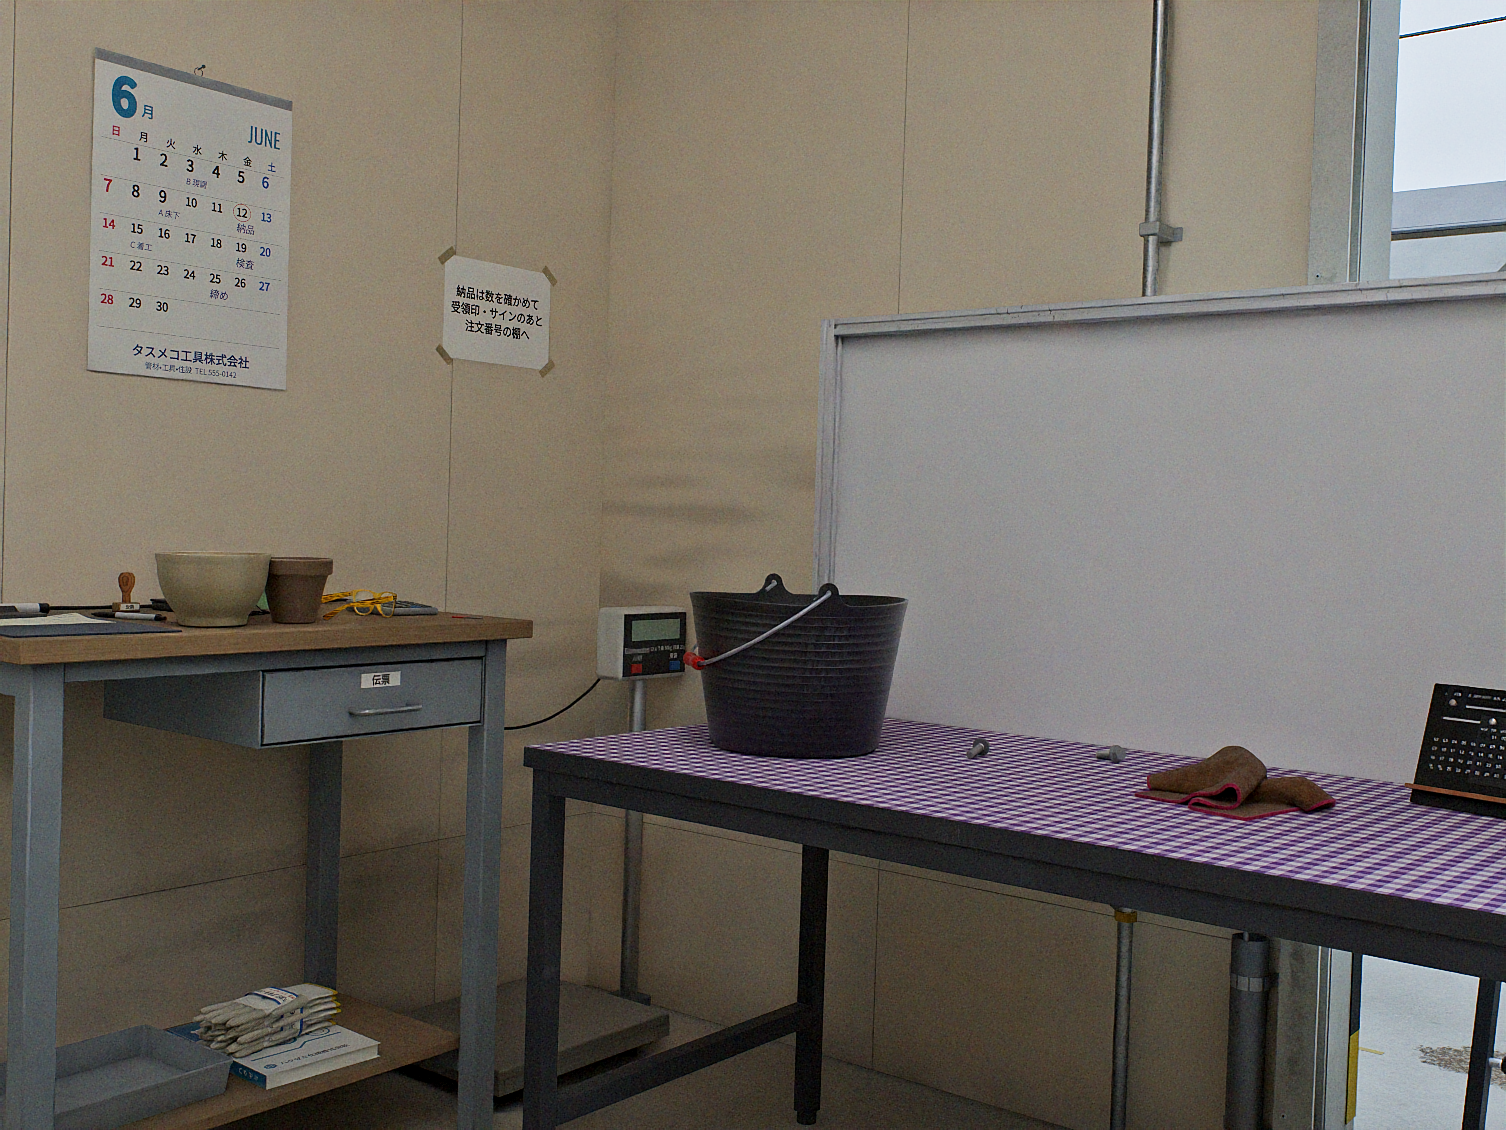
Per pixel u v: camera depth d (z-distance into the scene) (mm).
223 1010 2445
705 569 3309
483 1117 2596
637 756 2167
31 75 2444
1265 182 2554
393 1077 2913
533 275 3308
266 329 2792
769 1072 3005
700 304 3321
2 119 2411
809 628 2147
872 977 3038
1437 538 2122
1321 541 2222
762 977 3209
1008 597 2543
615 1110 2787
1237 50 2585
